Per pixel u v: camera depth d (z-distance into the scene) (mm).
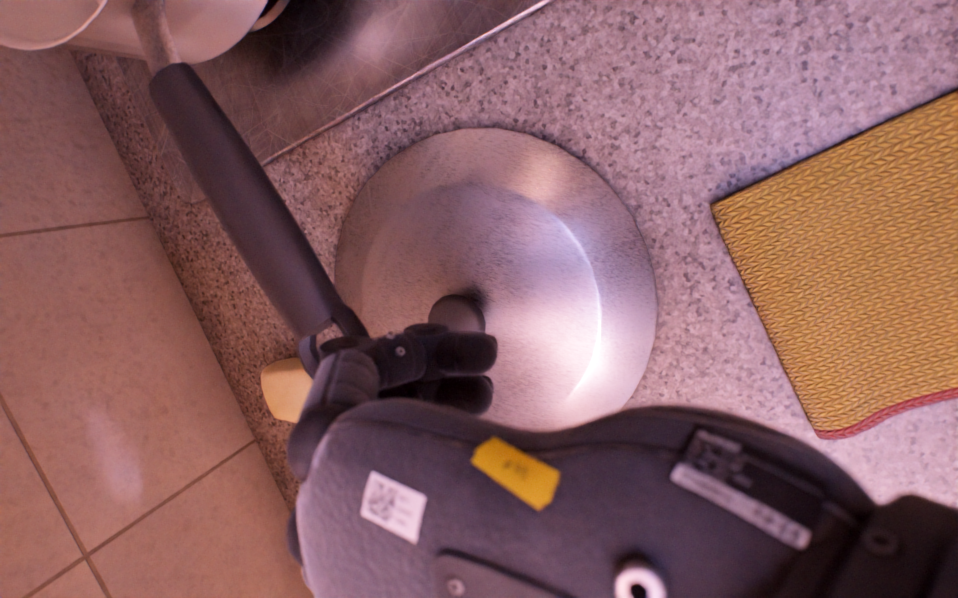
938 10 225
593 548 73
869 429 266
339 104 326
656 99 271
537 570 77
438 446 93
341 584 102
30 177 348
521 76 291
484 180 293
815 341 263
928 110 232
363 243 333
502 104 298
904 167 239
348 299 353
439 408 103
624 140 282
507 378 317
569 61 280
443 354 167
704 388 302
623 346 297
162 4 212
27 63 367
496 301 302
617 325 293
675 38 261
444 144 305
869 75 239
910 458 276
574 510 75
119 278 380
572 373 304
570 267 288
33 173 350
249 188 193
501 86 296
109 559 325
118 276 380
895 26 232
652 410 83
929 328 252
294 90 334
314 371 199
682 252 287
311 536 106
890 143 239
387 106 322
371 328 345
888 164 241
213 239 398
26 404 310
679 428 77
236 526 404
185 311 419
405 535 89
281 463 438
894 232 247
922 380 258
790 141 256
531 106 293
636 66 270
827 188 249
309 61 325
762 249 261
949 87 231
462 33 290
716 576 66
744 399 296
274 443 435
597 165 290
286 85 335
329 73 323
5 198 332
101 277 369
